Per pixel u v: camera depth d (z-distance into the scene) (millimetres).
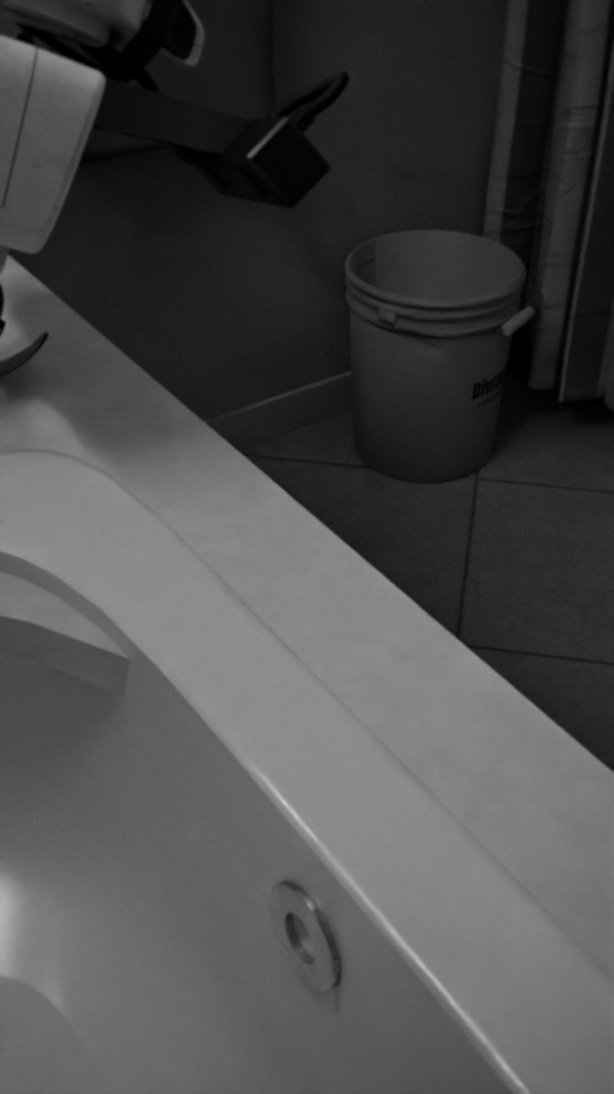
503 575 1772
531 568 1785
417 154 1968
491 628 1670
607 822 322
